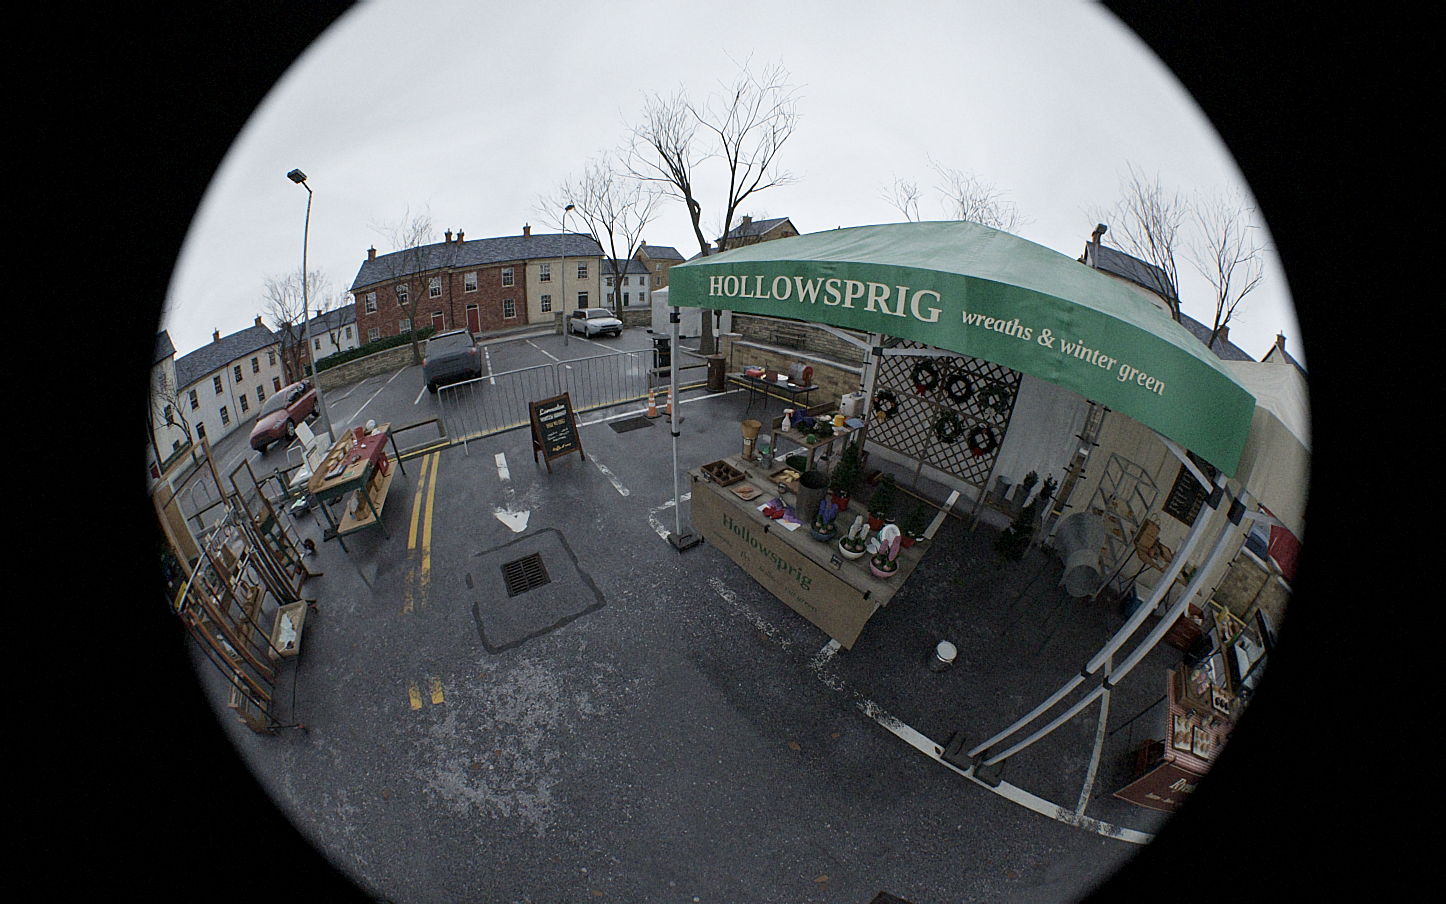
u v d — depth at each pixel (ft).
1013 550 7.918
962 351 3.025
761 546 7.275
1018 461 9.532
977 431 10.176
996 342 2.686
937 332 3.188
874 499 6.669
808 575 6.320
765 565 7.353
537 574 8.039
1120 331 1.533
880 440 13.867
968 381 10.036
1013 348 2.552
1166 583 1.191
